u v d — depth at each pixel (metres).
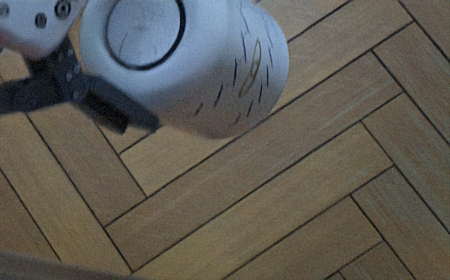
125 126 0.512
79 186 1.309
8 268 0.654
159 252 1.280
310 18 1.334
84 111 0.513
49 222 1.302
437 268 1.247
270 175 1.290
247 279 1.263
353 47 1.320
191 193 1.294
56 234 1.298
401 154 1.282
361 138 1.291
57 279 0.649
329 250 1.263
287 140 1.299
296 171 1.289
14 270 0.653
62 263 0.652
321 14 1.334
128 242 1.287
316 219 1.273
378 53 1.315
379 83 1.306
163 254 1.279
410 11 1.324
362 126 1.295
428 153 1.280
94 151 1.318
